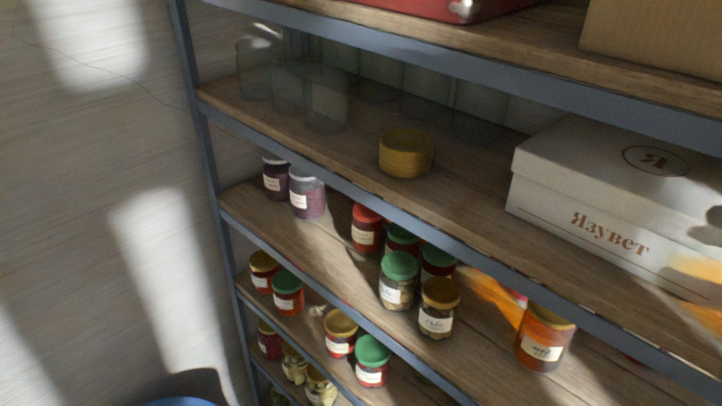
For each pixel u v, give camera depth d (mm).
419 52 535
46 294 988
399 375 1096
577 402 723
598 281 529
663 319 483
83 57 855
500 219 626
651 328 477
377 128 852
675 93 376
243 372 1634
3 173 836
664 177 528
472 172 726
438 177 713
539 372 772
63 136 885
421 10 522
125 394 1270
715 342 459
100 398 1211
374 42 577
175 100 1025
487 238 592
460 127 860
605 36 415
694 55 371
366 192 716
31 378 1042
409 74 1007
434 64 527
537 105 828
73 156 914
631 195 500
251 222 1097
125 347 1204
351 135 828
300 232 1068
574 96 430
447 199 664
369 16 573
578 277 534
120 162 991
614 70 402
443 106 940
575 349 806
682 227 474
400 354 844
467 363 781
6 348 971
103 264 1060
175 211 1146
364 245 988
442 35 510
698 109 369
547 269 545
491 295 911
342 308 930
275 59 1180
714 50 360
